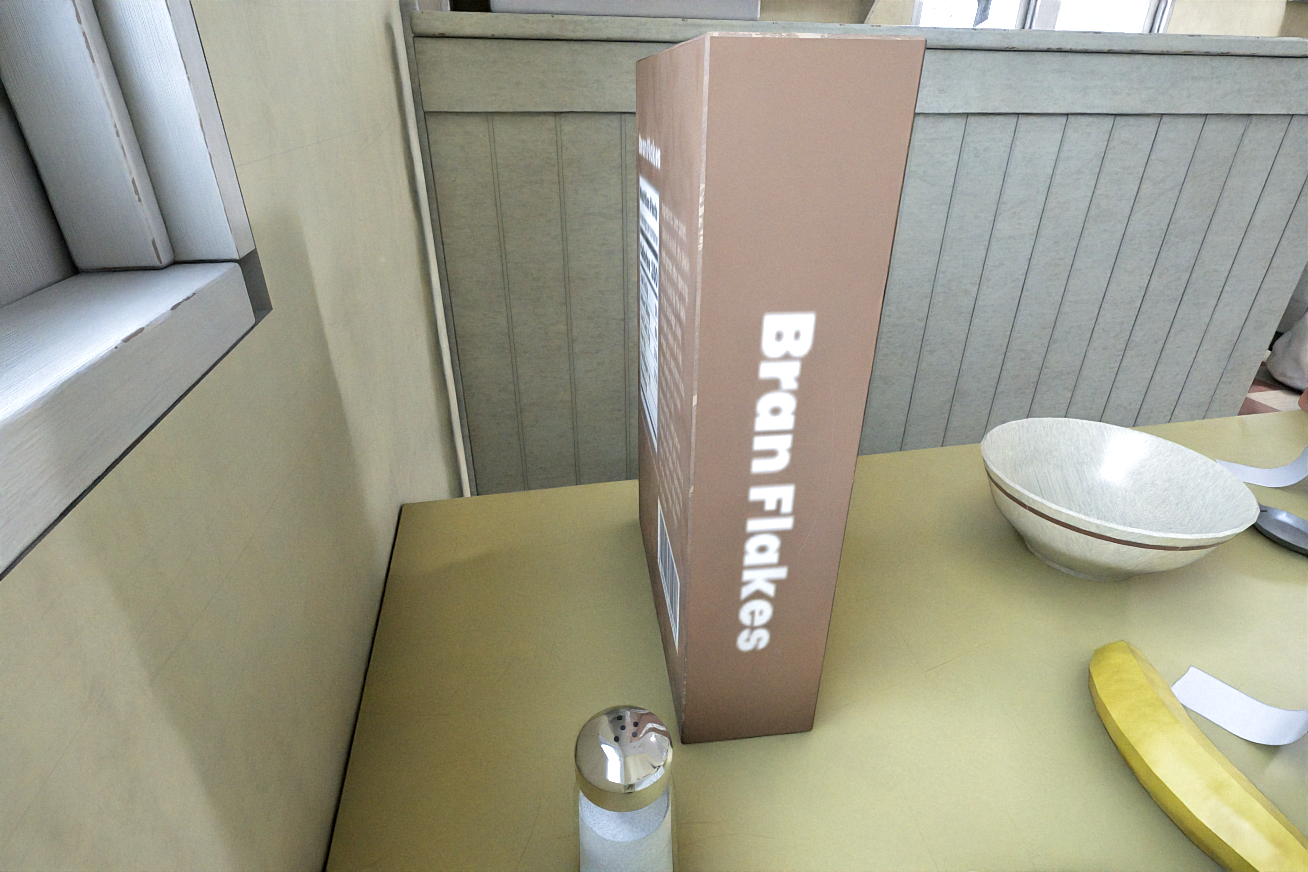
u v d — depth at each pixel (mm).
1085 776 306
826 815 289
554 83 737
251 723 219
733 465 250
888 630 389
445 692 347
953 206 913
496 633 385
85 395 152
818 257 217
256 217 267
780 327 227
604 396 930
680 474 274
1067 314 1036
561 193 796
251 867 210
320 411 327
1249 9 2880
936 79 823
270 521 252
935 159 877
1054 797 297
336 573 328
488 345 862
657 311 319
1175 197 982
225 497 216
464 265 811
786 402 240
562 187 793
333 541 328
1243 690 352
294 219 316
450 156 754
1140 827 285
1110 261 1008
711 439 243
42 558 134
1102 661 336
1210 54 880
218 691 199
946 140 869
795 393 239
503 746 318
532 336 869
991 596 416
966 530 479
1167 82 889
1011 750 318
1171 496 453
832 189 208
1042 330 1039
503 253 813
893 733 326
